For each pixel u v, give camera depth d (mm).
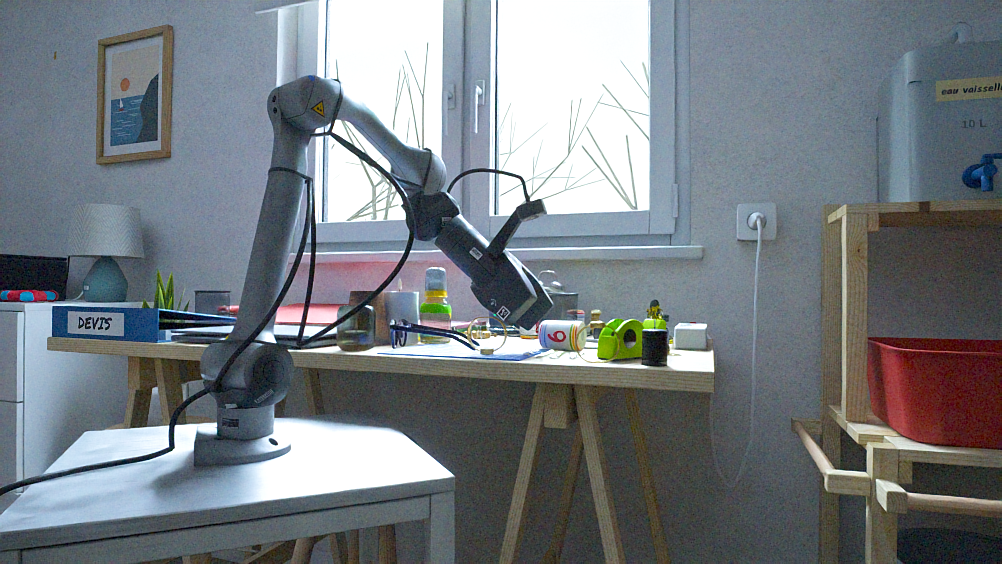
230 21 1821
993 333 1147
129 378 1138
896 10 1213
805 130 1269
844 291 1014
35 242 2120
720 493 1316
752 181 1304
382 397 1612
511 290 885
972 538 1037
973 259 1160
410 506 601
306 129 772
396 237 1678
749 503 1295
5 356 1472
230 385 677
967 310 1163
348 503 573
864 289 992
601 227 1480
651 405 1370
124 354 1103
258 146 1773
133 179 1951
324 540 1669
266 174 1760
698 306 1339
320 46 1793
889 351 906
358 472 630
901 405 874
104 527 484
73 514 496
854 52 1239
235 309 1554
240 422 674
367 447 732
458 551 1529
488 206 1585
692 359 885
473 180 1600
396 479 608
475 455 1517
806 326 1263
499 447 1495
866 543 851
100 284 1735
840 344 1193
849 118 1241
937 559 1053
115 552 489
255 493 559
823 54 1259
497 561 1492
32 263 1834
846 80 1243
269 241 714
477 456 1515
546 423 853
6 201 2184
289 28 1805
